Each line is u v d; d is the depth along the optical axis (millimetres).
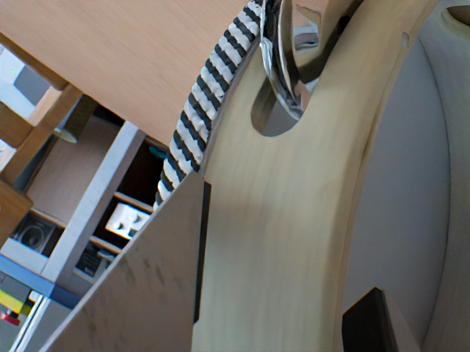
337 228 112
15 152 718
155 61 369
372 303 133
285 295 113
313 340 109
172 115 437
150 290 90
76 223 1294
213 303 121
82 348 75
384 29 130
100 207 1321
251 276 117
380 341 124
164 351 83
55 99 739
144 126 488
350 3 140
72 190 2973
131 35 353
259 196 121
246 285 118
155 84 401
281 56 125
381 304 132
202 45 325
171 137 481
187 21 310
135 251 95
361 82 123
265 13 128
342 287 112
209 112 133
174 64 361
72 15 365
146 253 96
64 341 74
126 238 2917
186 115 136
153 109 444
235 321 118
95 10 345
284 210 117
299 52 130
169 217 106
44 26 400
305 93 132
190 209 112
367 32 131
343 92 123
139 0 313
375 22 133
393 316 130
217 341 120
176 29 322
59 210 2932
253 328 116
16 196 706
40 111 739
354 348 128
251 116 130
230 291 119
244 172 125
